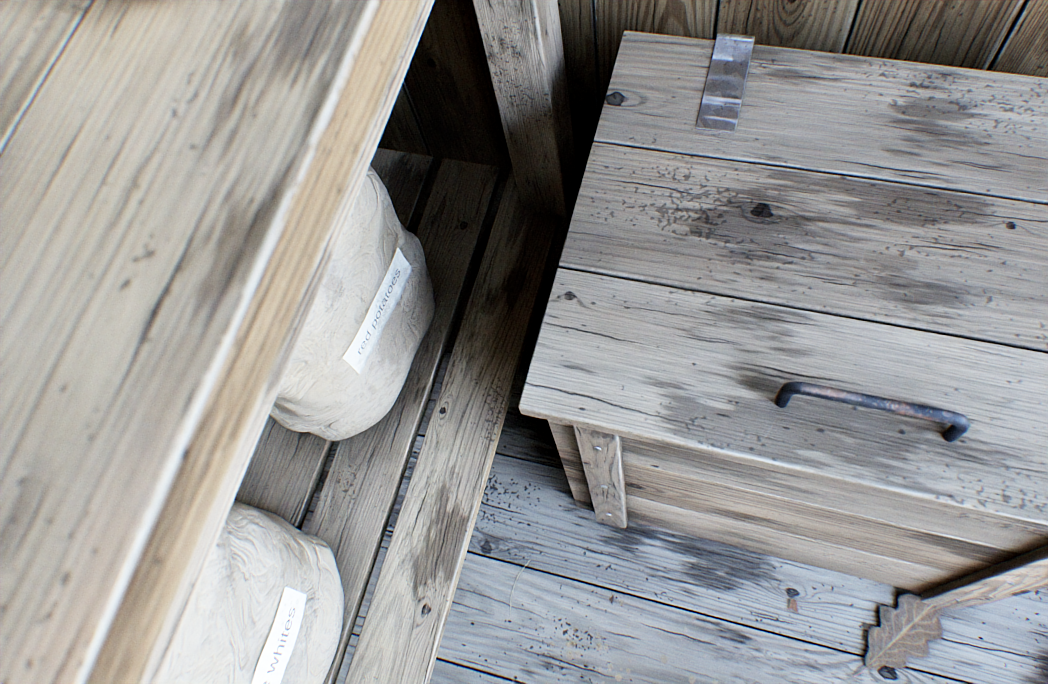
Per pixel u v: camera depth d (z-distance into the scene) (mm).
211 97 346
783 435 617
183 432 283
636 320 671
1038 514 573
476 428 957
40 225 328
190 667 581
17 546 273
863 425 614
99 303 309
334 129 343
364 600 1112
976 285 648
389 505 933
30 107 357
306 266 342
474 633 1078
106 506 275
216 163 331
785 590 1055
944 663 999
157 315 304
